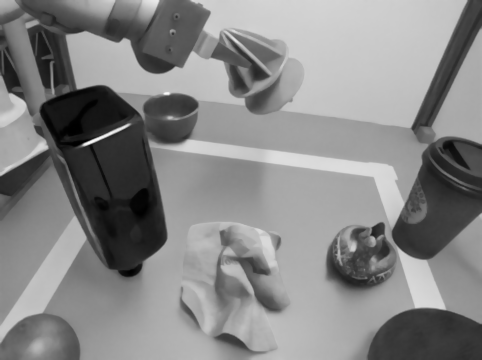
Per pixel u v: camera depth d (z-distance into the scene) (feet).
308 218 1.409
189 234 1.208
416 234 1.140
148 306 1.057
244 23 1.939
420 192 1.084
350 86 2.026
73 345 0.795
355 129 2.062
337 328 0.983
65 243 1.268
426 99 1.906
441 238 1.078
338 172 1.683
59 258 1.204
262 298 1.022
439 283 1.103
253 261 0.994
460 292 1.068
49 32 2.160
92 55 2.319
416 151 1.857
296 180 1.628
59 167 0.712
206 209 1.456
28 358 0.693
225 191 1.557
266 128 2.050
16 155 1.481
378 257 1.159
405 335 0.875
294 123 2.109
